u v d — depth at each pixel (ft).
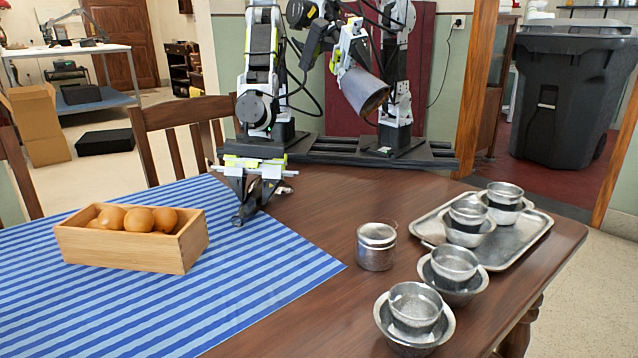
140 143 3.799
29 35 18.167
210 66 7.892
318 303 1.858
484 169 9.973
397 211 2.738
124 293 1.930
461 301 1.770
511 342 2.884
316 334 1.673
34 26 18.188
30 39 18.219
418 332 1.499
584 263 6.099
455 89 8.590
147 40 21.718
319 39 2.453
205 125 9.547
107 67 20.786
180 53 17.927
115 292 1.937
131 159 10.975
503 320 1.735
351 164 3.593
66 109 14.056
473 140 9.183
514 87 13.766
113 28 20.392
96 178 9.662
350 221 2.610
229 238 2.413
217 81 7.830
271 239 2.401
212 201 2.913
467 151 9.146
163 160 10.865
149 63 22.194
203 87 8.987
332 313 1.793
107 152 11.425
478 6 7.652
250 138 2.648
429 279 1.975
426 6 7.902
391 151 3.522
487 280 1.789
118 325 1.724
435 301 1.597
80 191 8.923
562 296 5.380
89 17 15.811
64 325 1.723
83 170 10.197
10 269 2.120
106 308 1.828
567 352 4.466
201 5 7.444
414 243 2.346
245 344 1.624
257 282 2.007
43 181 9.512
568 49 8.646
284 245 2.336
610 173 6.668
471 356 1.551
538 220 2.561
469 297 1.765
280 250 2.285
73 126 14.590
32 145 10.164
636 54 9.111
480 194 2.644
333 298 1.890
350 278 2.035
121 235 2.006
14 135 3.106
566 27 8.682
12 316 1.775
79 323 1.735
